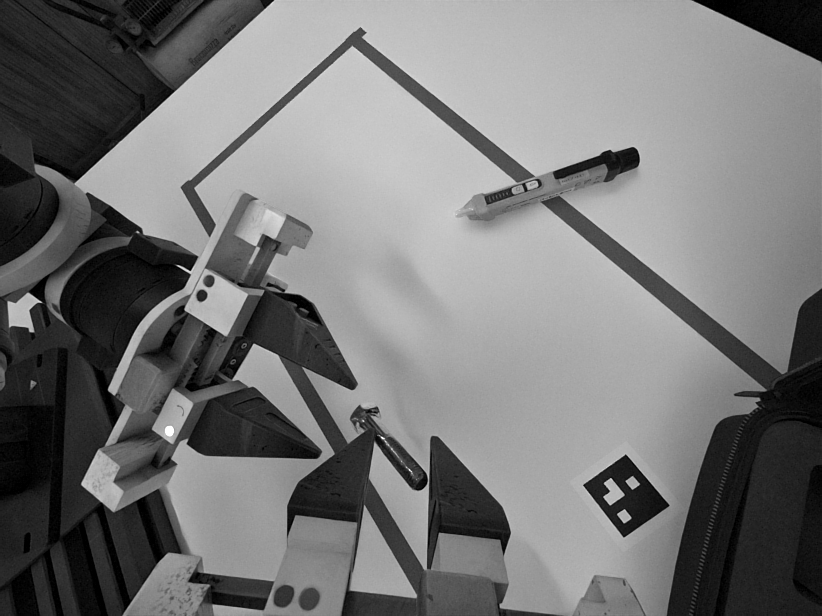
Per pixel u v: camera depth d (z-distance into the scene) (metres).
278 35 0.462
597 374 0.264
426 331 0.308
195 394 0.168
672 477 0.236
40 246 0.152
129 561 0.284
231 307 0.160
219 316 0.161
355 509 0.124
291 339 0.169
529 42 0.354
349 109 0.396
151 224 0.436
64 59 1.609
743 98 0.286
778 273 0.249
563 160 0.313
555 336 0.278
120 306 0.162
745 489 0.185
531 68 0.346
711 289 0.258
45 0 1.244
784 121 0.273
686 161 0.285
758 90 0.284
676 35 0.314
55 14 1.495
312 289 0.350
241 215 0.175
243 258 0.191
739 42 0.298
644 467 0.242
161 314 0.160
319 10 0.453
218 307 0.162
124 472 0.165
